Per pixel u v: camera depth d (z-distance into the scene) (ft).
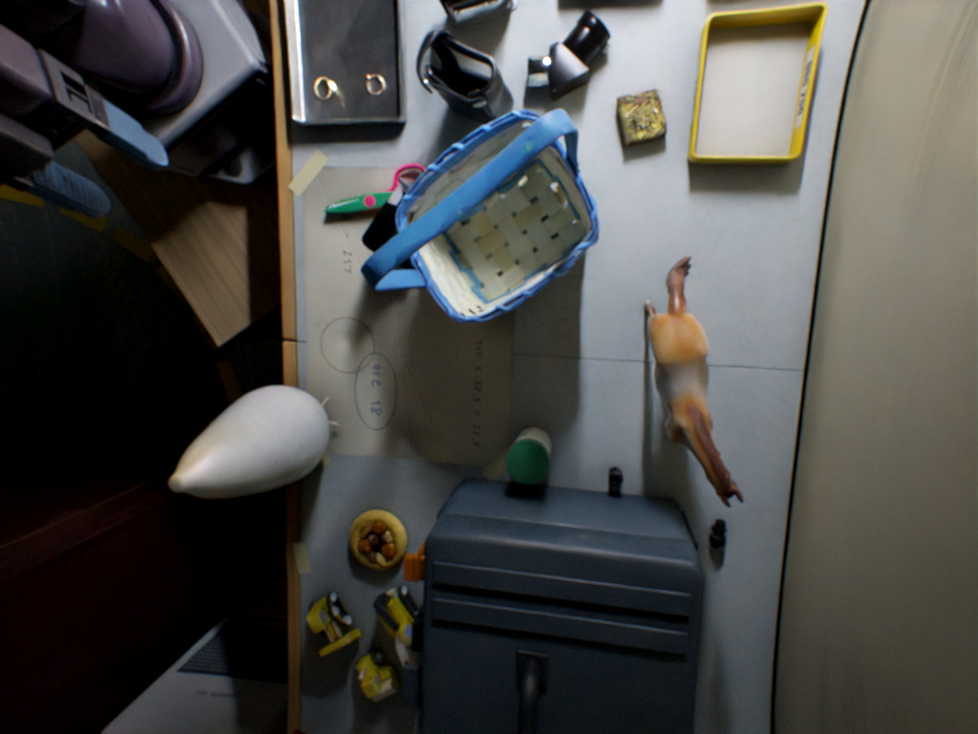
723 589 2.197
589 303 2.123
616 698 1.780
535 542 1.766
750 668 2.225
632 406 2.153
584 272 2.110
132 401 5.960
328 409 2.367
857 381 1.739
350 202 2.183
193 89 2.222
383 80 2.119
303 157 2.227
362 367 2.315
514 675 1.828
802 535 2.093
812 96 1.907
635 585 1.716
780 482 2.103
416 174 2.162
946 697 1.382
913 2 1.707
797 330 2.017
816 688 1.960
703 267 2.038
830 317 1.957
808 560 2.031
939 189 1.432
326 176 2.222
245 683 4.386
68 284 5.874
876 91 1.788
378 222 1.924
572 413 2.196
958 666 1.335
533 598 1.778
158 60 2.092
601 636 1.746
